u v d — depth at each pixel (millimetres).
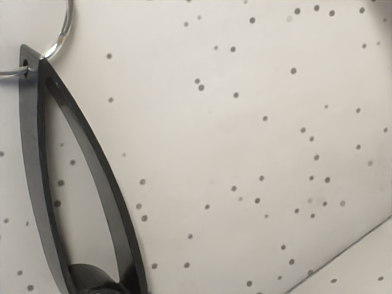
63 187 205
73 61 199
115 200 197
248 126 219
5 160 199
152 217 215
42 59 183
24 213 203
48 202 191
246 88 217
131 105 207
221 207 222
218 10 209
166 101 210
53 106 200
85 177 207
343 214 236
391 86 232
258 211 226
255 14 213
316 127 226
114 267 215
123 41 202
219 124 216
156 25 204
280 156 225
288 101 222
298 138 225
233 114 217
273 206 227
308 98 224
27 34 194
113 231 208
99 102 204
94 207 209
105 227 212
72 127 200
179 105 211
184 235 220
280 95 221
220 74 213
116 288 202
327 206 233
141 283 204
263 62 217
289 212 229
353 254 233
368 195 237
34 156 191
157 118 210
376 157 235
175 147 213
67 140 203
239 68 215
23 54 192
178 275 222
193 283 224
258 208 226
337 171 232
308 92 223
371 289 220
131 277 207
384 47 228
